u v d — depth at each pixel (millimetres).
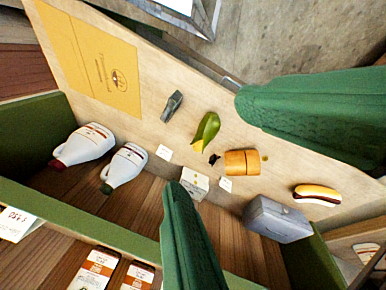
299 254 517
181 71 289
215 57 977
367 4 682
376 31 729
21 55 904
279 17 780
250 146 369
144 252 231
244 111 84
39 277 280
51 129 401
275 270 523
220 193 548
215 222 551
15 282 265
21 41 970
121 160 407
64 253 318
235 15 818
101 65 321
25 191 217
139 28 609
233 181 480
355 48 786
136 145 472
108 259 275
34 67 880
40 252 303
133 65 303
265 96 60
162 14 794
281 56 887
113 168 390
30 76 811
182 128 385
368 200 390
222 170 457
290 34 813
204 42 937
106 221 237
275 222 439
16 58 864
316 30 778
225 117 332
